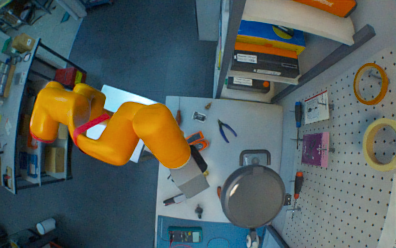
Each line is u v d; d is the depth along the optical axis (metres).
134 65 1.861
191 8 1.892
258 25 0.519
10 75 1.008
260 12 0.286
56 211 1.762
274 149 0.772
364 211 0.220
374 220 0.184
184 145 0.335
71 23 2.085
